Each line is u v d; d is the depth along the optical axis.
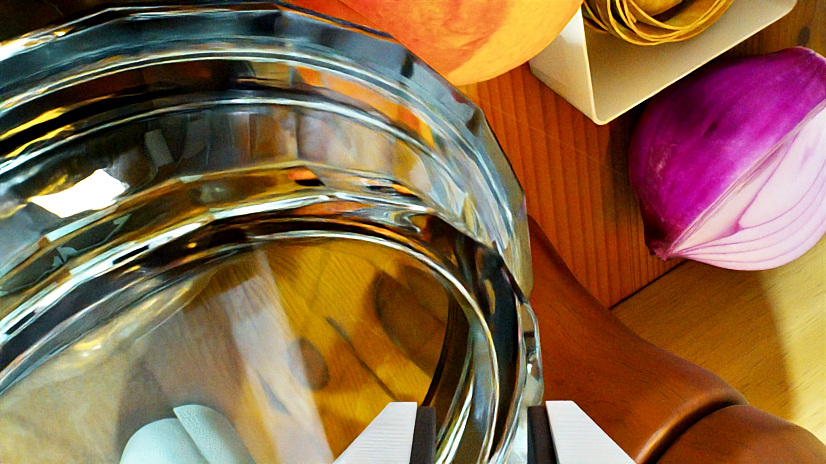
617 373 0.278
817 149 0.363
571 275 0.322
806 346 0.386
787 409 0.365
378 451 0.103
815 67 0.352
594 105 0.321
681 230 0.343
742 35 0.337
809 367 0.378
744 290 0.412
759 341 0.390
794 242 0.361
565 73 0.313
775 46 0.406
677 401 0.265
